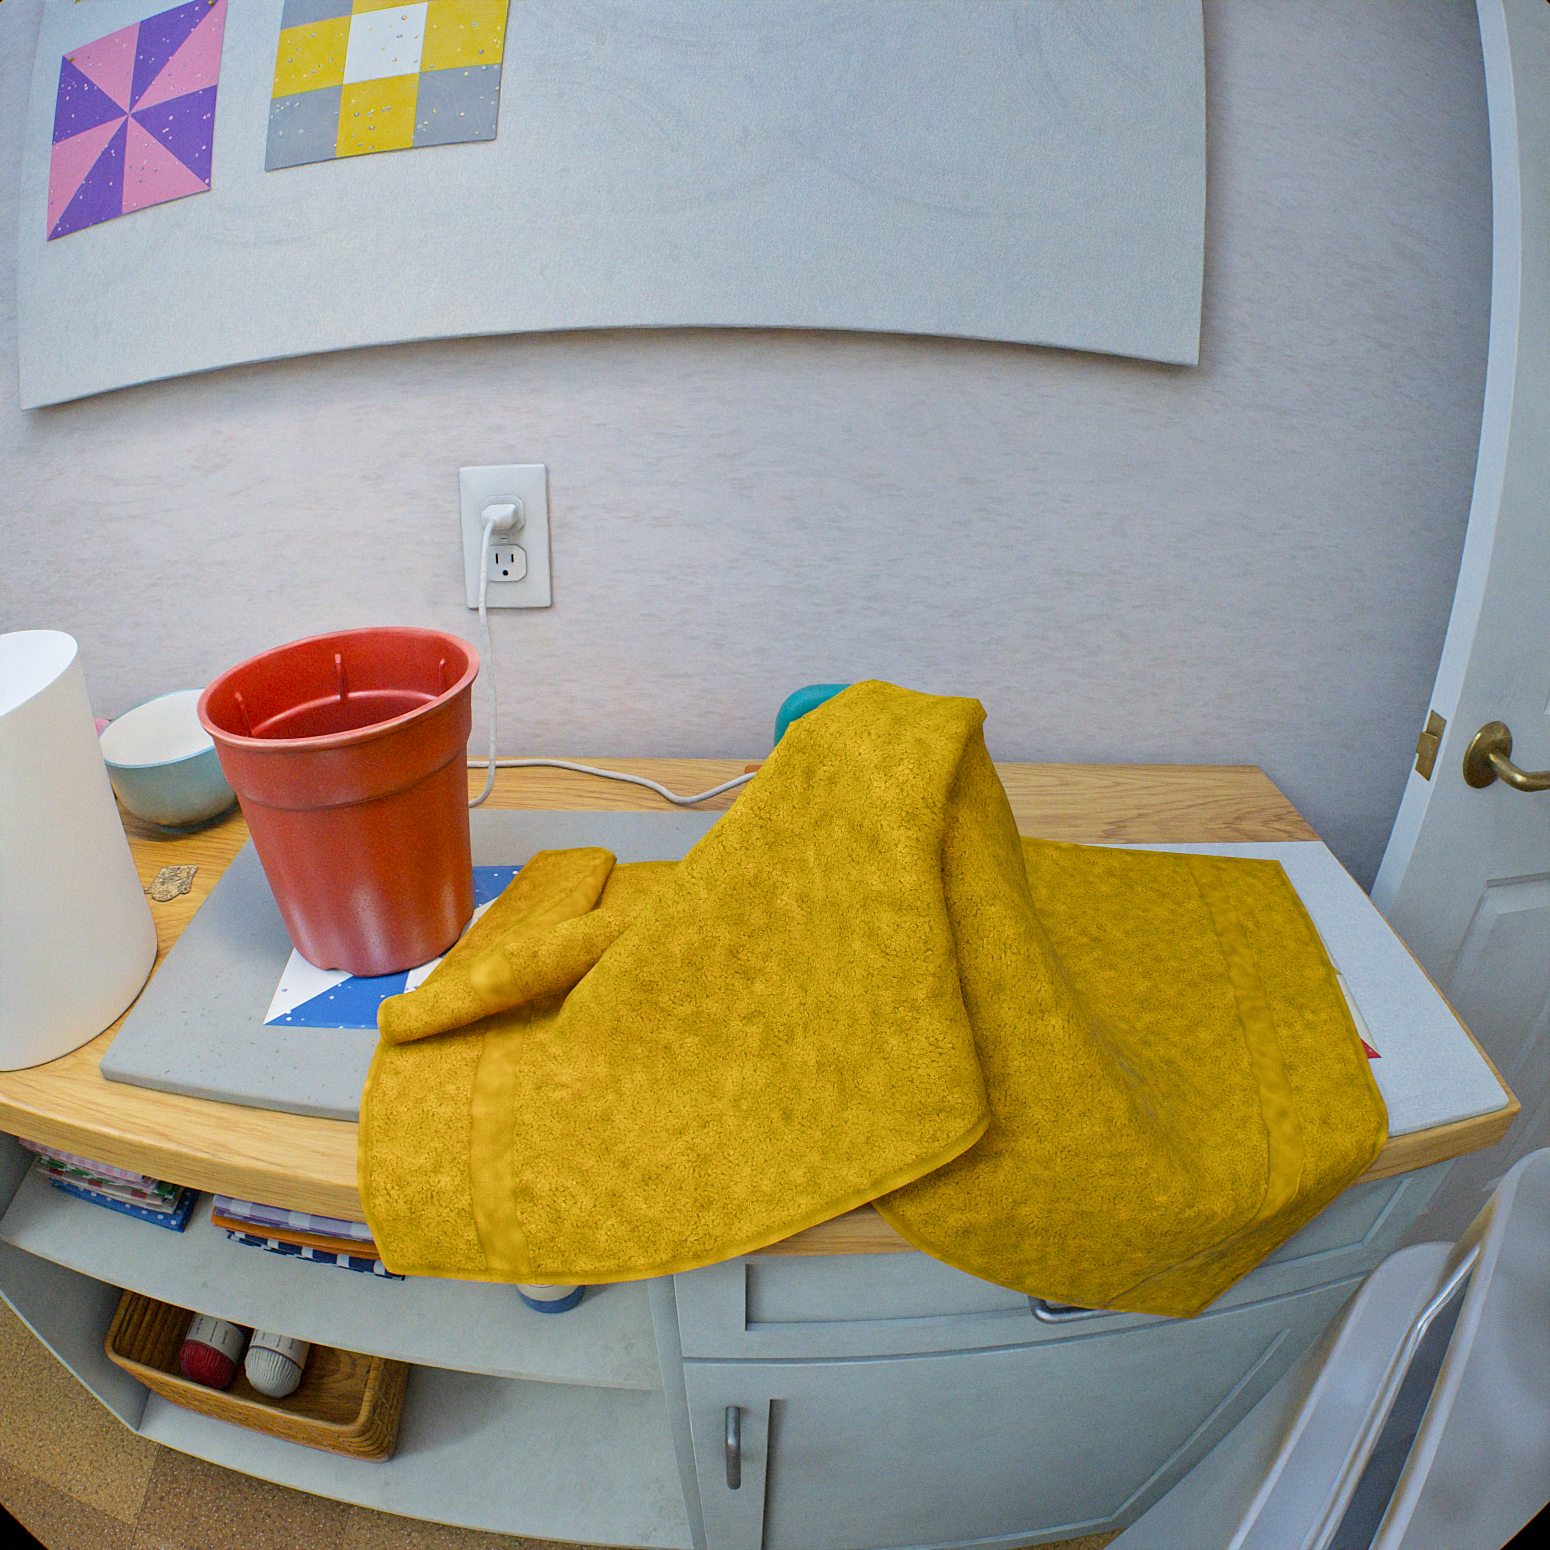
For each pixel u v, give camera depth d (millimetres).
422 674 566
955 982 367
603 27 530
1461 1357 208
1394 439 691
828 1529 706
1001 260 616
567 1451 886
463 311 624
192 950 517
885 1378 522
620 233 604
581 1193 399
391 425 684
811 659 780
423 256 603
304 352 629
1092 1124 374
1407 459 698
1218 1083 450
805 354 673
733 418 694
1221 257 630
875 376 681
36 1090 401
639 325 636
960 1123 358
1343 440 694
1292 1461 257
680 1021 439
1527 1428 170
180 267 584
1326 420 687
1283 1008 499
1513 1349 201
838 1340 498
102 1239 671
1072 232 604
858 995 380
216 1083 423
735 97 560
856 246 612
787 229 606
